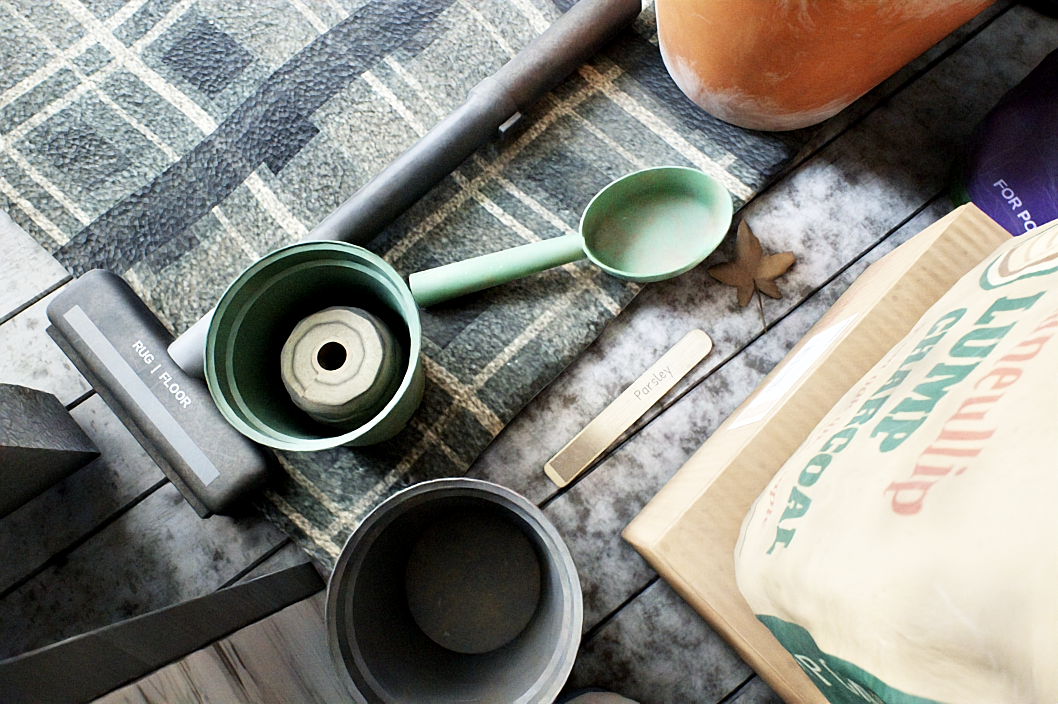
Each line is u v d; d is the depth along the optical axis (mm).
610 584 432
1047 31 519
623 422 449
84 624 425
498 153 489
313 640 358
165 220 475
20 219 470
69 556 434
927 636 170
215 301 462
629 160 486
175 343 419
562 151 489
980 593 162
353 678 291
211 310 427
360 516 427
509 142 491
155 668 232
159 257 467
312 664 338
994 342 231
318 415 384
